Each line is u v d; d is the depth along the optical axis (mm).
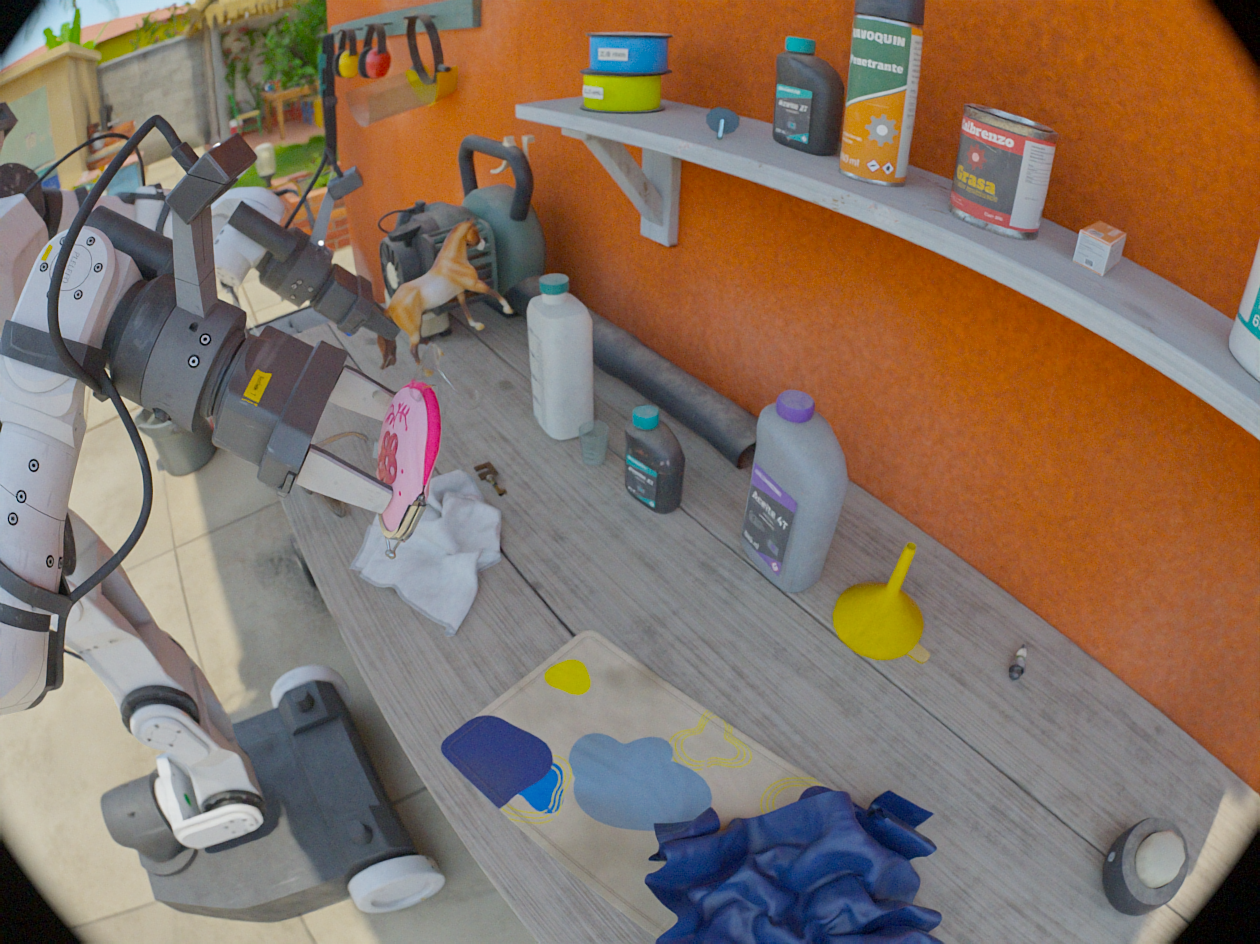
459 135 1496
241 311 369
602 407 1044
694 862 458
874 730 602
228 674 1515
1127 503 565
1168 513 521
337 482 387
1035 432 646
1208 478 469
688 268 1033
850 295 799
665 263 1073
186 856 925
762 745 596
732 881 446
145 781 905
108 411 2506
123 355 313
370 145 2082
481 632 703
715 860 472
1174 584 529
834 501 666
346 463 385
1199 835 412
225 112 6643
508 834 517
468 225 889
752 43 739
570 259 1304
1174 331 354
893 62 473
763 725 614
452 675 655
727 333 1019
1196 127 357
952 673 650
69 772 1141
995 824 496
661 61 759
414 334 872
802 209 804
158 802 893
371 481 392
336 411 1030
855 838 438
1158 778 490
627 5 876
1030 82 483
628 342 1034
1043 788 518
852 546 811
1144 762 512
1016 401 654
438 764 571
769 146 651
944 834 498
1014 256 428
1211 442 457
